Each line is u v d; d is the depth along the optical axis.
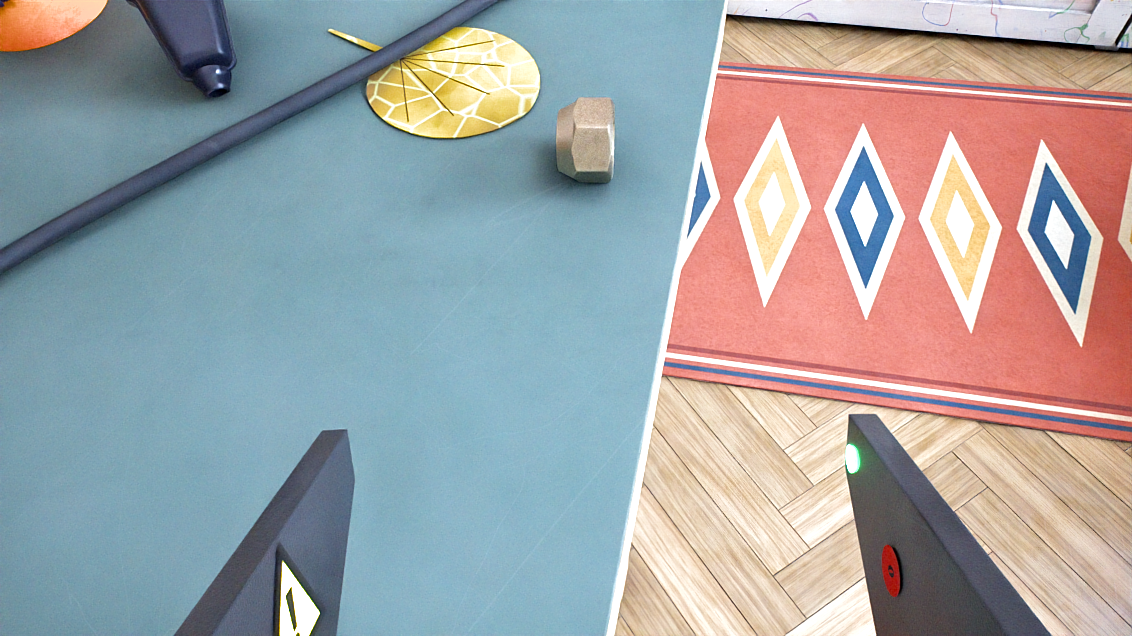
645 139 0.304
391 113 0.319
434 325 0.261
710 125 1.392
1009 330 1.121
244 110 0.328
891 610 0.115
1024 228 1.222
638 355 0.249
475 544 0.218
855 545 0.970
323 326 0.263
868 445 0.123
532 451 0.233
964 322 1.133
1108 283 1.156
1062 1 1.383
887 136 1.351
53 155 0.319
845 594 0.938
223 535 0.224
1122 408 1.044
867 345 1.121
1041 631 0.082
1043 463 1.014
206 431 0.243
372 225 0.287
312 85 0.321
